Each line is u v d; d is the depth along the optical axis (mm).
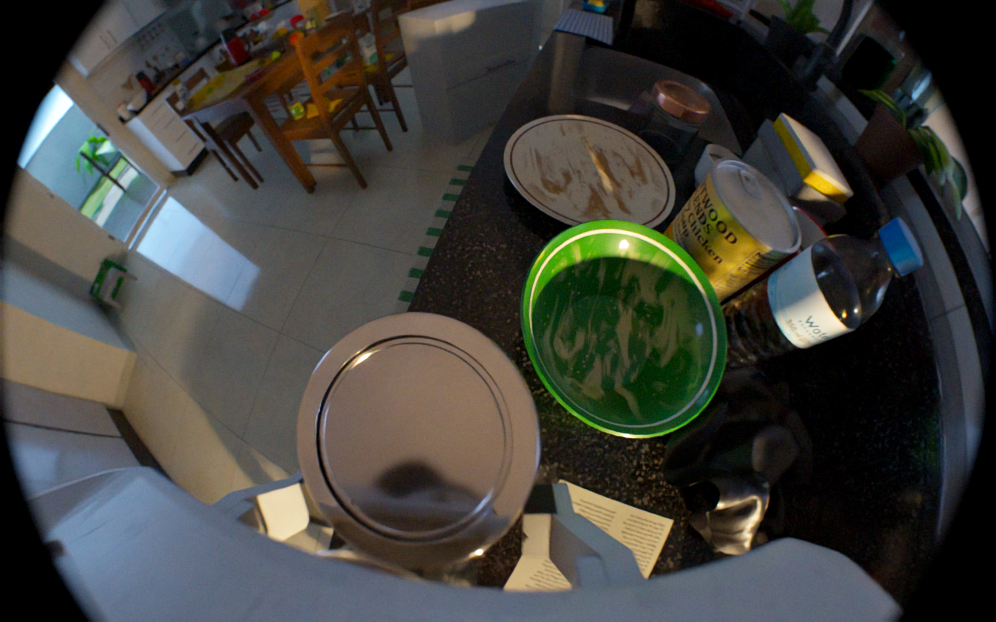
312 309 1221
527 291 161
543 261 172
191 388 1083
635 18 431
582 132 292
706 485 173
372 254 1312
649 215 241
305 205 1463
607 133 288
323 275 1283
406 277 1261
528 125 285
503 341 219
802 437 155
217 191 1629
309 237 1372
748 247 132
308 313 1215
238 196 1568
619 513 171
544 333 184
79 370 689
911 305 97
